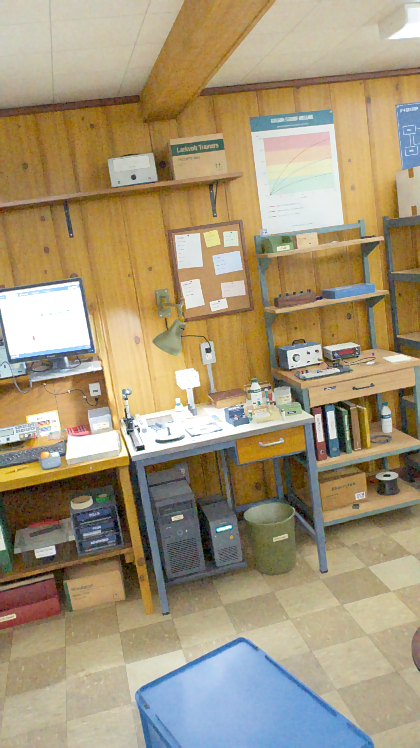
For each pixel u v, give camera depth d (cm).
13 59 233.2
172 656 251.4
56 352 272.0
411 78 346.6
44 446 283.0
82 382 313.2
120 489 322.0
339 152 344.3
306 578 293.1
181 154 306.3
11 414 307.9
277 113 333.3
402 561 295.2
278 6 219.2
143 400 341.1
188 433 278.3
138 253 328.5
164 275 333.2
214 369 347.3
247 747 159.7
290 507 308.5
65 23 205.6
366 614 259.7
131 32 223.5
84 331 269.4
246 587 293.1
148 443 276.4
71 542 296.5
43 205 312.8
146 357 338.2
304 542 327.0
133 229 326.0
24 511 316.0
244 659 193.4
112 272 327.0
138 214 325.4
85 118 312.5
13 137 306.6
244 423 282.3
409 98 348.2
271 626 261.2
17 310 269.4
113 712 225.2
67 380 311.4
